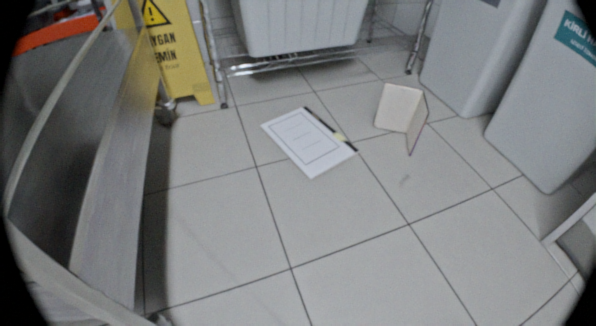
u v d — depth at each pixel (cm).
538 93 72.0
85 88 46.8
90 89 46.6
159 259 60.7
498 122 87.9
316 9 91.6
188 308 53.6
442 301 56.2
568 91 63.3
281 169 81.6
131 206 43.7
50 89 46.8
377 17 134.5
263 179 78.7
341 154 85.9
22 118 40.5
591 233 55.8
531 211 73.3
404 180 80.3
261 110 101.9
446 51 101.4
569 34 58.1
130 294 35.9
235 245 64.3
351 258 63.1
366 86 116.6
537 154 77.1
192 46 91.3
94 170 33.9
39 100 44.2
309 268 61.1
